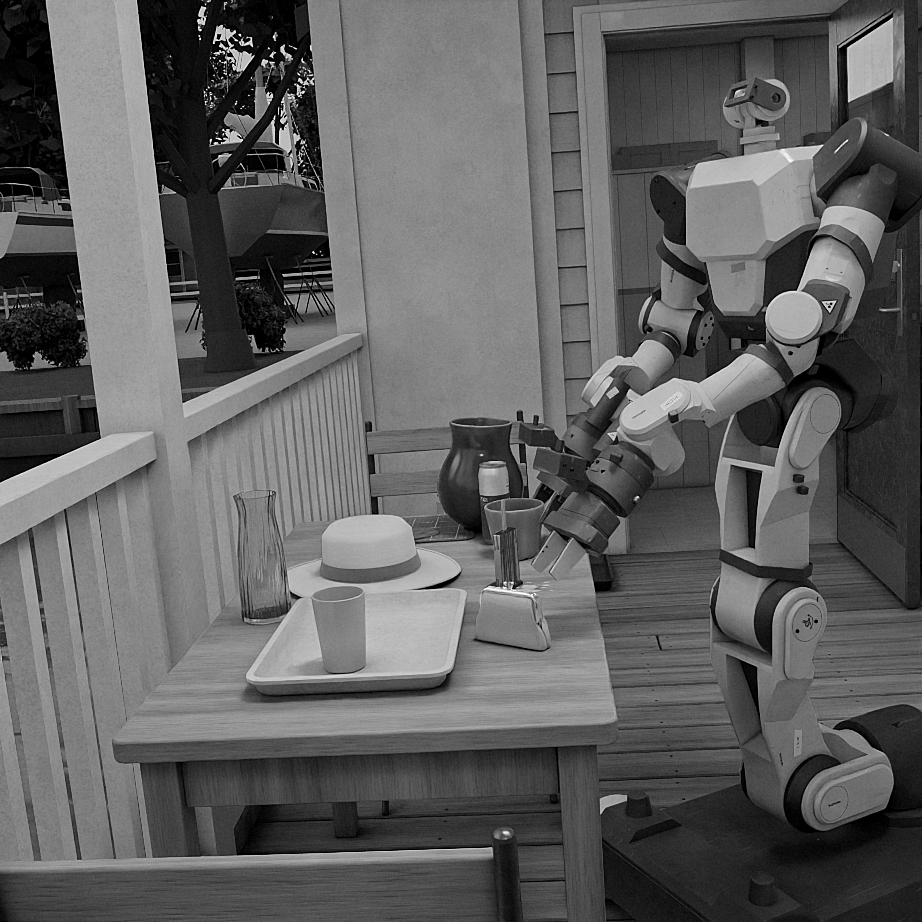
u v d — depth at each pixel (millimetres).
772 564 1908
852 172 1634
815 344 1609
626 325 5799
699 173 1895
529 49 4395
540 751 1383
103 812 1771
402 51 4327
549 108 4439
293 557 2198
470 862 823
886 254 1868
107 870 844
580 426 2053
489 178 4395
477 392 4552
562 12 4375
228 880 840
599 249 4515
